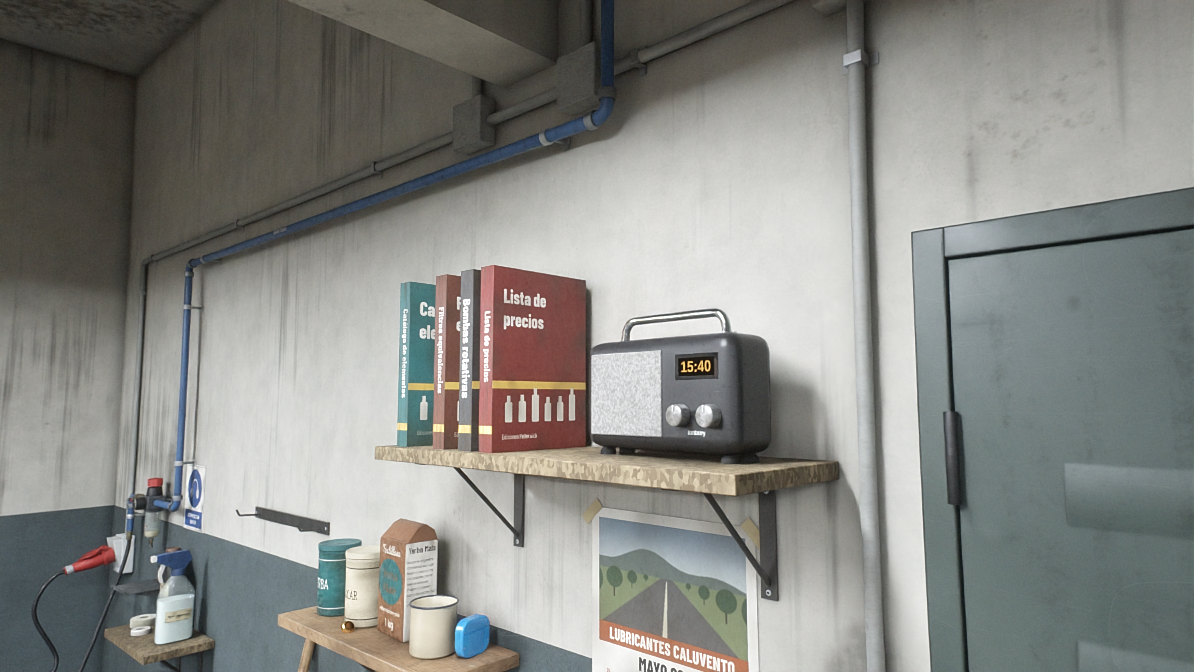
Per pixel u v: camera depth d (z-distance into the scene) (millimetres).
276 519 1959
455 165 1411
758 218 1004
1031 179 781
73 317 2906
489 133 1408
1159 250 706
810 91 962
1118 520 712
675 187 1107
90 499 2912
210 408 2343
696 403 877
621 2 1209
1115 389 722
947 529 815
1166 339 699
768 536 958
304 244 1961
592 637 1164
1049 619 748
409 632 1338
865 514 856
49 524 2819
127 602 2762
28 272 2818
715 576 1014
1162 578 691
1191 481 679
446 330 1132
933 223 845
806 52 970
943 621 813
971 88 827
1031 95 786
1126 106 730
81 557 2679
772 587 950
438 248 1530
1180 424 688
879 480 869
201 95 2567
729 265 1031
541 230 1311
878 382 877
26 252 2817
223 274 2339
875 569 848
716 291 1044
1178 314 694
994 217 802
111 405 2978
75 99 2960
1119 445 718
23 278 2806
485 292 1069
